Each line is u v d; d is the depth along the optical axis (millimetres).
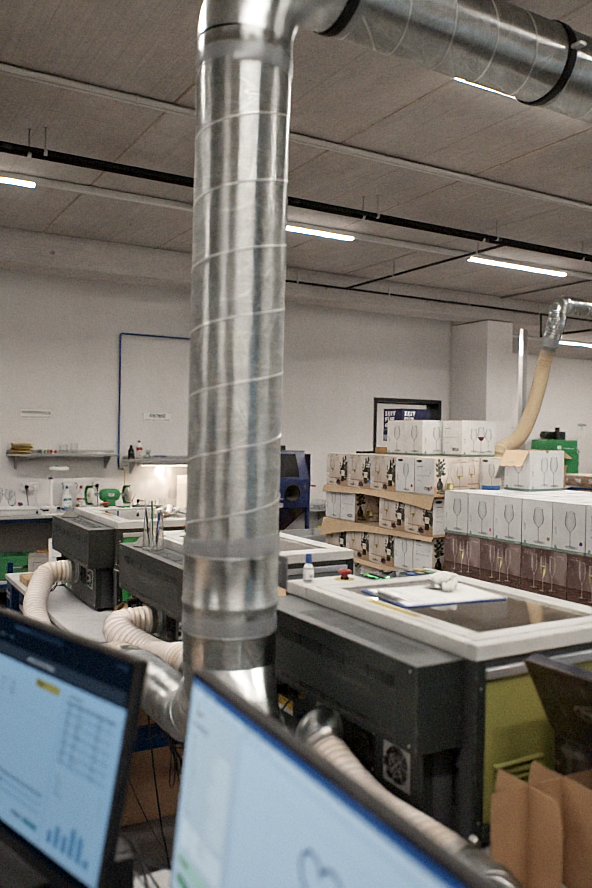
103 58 3856
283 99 1794
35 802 1113
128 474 8453
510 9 2135
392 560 4901
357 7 1909
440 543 4602
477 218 6564
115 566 3553
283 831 748
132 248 7699
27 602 3606
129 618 2829
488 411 10114
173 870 970
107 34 3622
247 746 833
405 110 4419
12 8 3411
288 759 755
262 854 778
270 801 776
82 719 1075
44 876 1066
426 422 5203
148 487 8569
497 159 5171
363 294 9094
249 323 1760
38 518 7271
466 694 1597
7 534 7837
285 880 734
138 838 3239
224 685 927
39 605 3589
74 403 8148
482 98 4245
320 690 1848
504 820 1417
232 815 846
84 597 3808
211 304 1767
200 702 956
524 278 8994
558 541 3781
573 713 1513
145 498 8554
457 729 1597
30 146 5068
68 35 3637
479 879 527
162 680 2187
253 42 1735
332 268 8624
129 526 3655
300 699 2016
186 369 8767
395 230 6990
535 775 1541
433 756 1606
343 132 4749
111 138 4908
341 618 1942
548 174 5442
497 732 1609
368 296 9131
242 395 1763
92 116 4569
